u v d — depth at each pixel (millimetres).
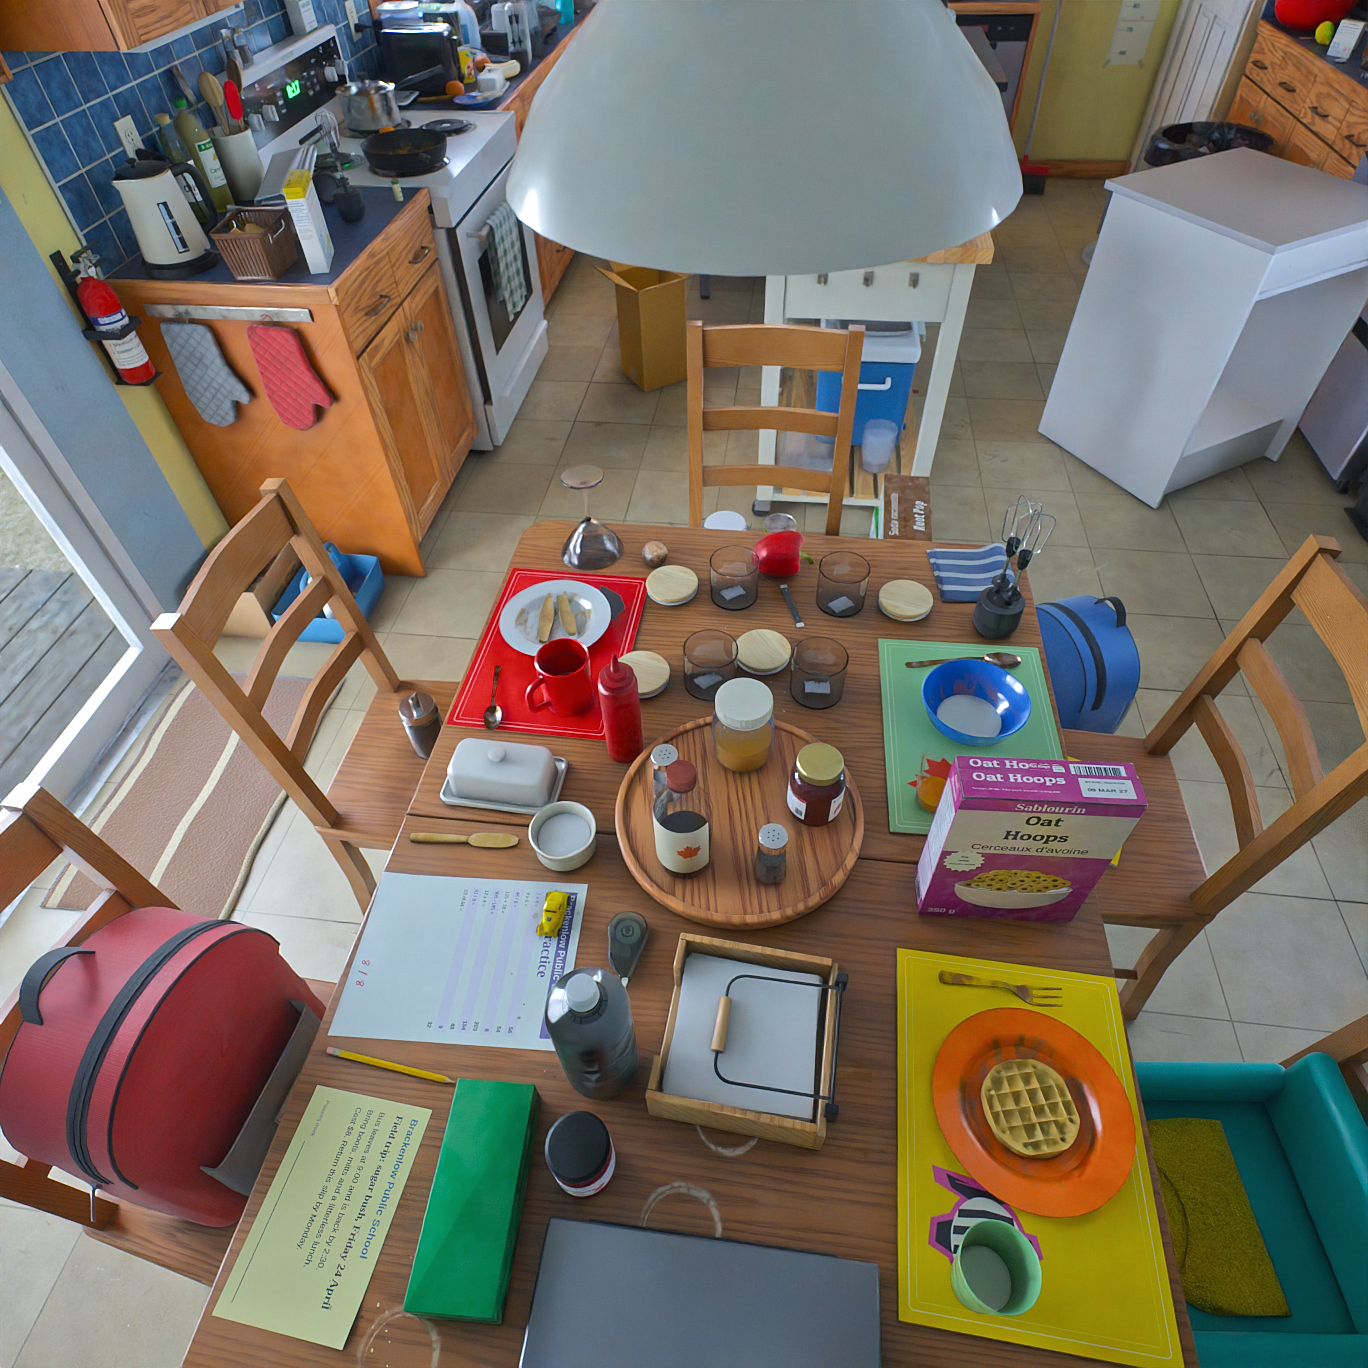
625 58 448
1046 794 895
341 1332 815
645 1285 819
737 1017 969
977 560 1547
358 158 2689
